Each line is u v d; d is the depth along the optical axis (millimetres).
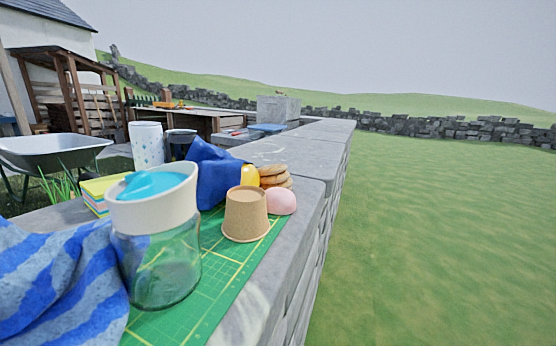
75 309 151
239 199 279
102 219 218
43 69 4323
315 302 1140
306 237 335
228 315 181
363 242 1674
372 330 1016
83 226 215
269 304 195
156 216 148
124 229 147
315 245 589
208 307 184
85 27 4714
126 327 164
